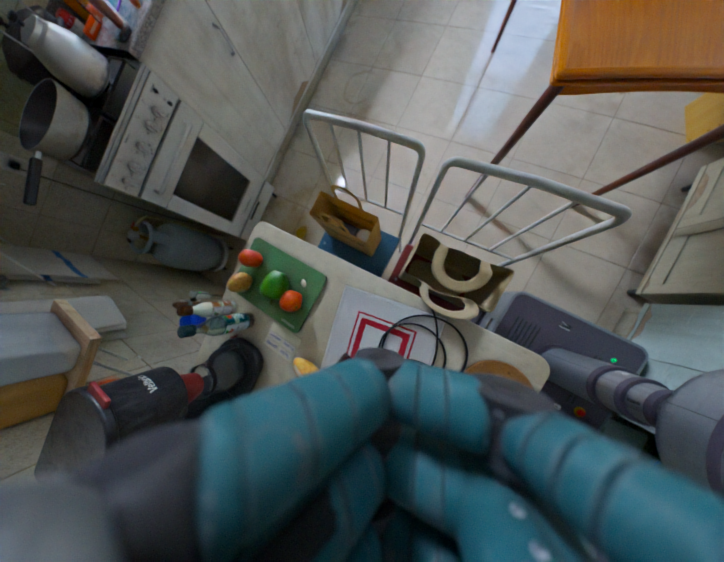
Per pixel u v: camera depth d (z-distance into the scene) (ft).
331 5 3.803
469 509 0.174
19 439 1.062
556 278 3.278
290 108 4.105
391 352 0.303
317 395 0.169
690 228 2.486
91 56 1.775
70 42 1.652
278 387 0.177
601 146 3.215
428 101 3.986
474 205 3.663
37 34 1.526
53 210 2.777
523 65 3.580
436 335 1.382
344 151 4.386
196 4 2.246
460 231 3.699
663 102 3.024
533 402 0.175
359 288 1.585
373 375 0.228
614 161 3.159
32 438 1.094
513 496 0.166
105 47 2.075
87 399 0.800
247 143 3.633
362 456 0.219
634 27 1.296
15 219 2.516
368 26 4.423
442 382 0.216
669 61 1.237
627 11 1.310
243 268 1.843
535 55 3.538
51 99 1.915
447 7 3.996
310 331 1.669
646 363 2.366
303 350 1.675
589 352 2.395
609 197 3.152
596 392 1.776
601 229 1.048
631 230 3.055
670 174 2.961
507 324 2.639
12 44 1.691
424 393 0.212
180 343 2.455
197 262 4.107
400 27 4.228
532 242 3.396
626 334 2.839
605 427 2.609
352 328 1.571
